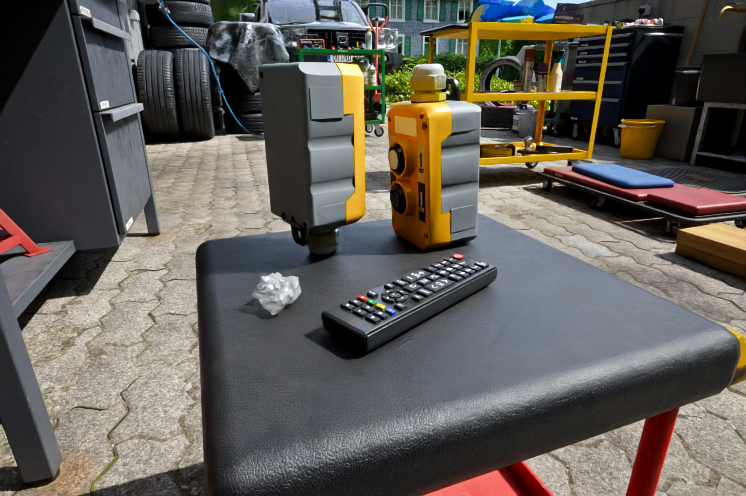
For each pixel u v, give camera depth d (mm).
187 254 1569
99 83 1157
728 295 1256
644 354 292
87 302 1238
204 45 4901
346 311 306
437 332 315
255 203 2193
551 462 717
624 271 1419
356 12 7760
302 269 419
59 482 686
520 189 2444
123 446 751
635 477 379
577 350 293
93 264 1488
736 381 894
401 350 294
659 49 3580
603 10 4372
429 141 413
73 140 1118
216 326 326
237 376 270
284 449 218
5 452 742
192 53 4147
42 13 1018
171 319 1147
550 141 4223
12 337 605
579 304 352
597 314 338
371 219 1943
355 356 288
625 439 762
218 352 296
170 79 3957
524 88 2531
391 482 231
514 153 2655
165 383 907
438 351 293
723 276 1375
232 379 267
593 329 318
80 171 1146
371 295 325
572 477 692
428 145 415
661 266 1450
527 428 255
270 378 268
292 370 275
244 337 310
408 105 437
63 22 1034
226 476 207
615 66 3689
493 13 2349
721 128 3181
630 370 282
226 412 242
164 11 3987
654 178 2014
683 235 1496
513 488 569
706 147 3010
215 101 5154
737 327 1099
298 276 404
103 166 1187
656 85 3687
